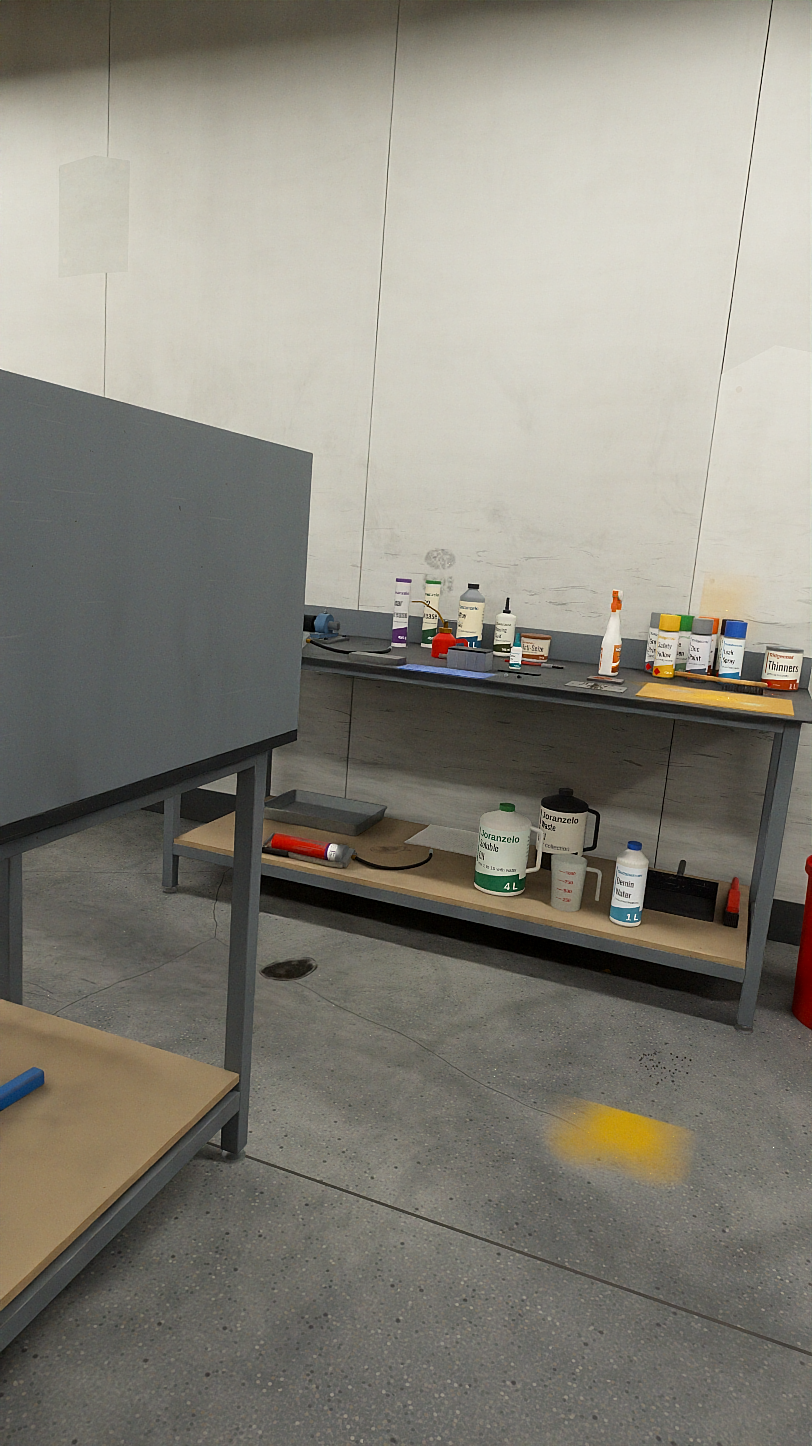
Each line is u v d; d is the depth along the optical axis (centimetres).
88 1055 181.0
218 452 135.1
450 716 346.5
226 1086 174.5
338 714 363.8
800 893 309.6
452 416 329.1
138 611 123.0
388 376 335.6
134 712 125.2
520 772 339.6
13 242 387.1
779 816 238.8
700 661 288.3
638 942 257.9
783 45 275.3
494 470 326.4
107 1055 181.5
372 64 321.0
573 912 273.7
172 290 362.9
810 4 271.3
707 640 287.2
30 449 101.4
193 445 129.2
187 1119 163.7
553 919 267.2
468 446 328.6
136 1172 149.5
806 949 256.0
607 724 325.1
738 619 303.9
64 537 108.1
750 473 296.0
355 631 351.0
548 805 305.8
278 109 335.9
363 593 352.1
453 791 350.6
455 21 308.7
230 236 350.4
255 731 157.1
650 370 302.5
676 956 254.3
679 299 296.1
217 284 355.3
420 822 357.6
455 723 346.1
